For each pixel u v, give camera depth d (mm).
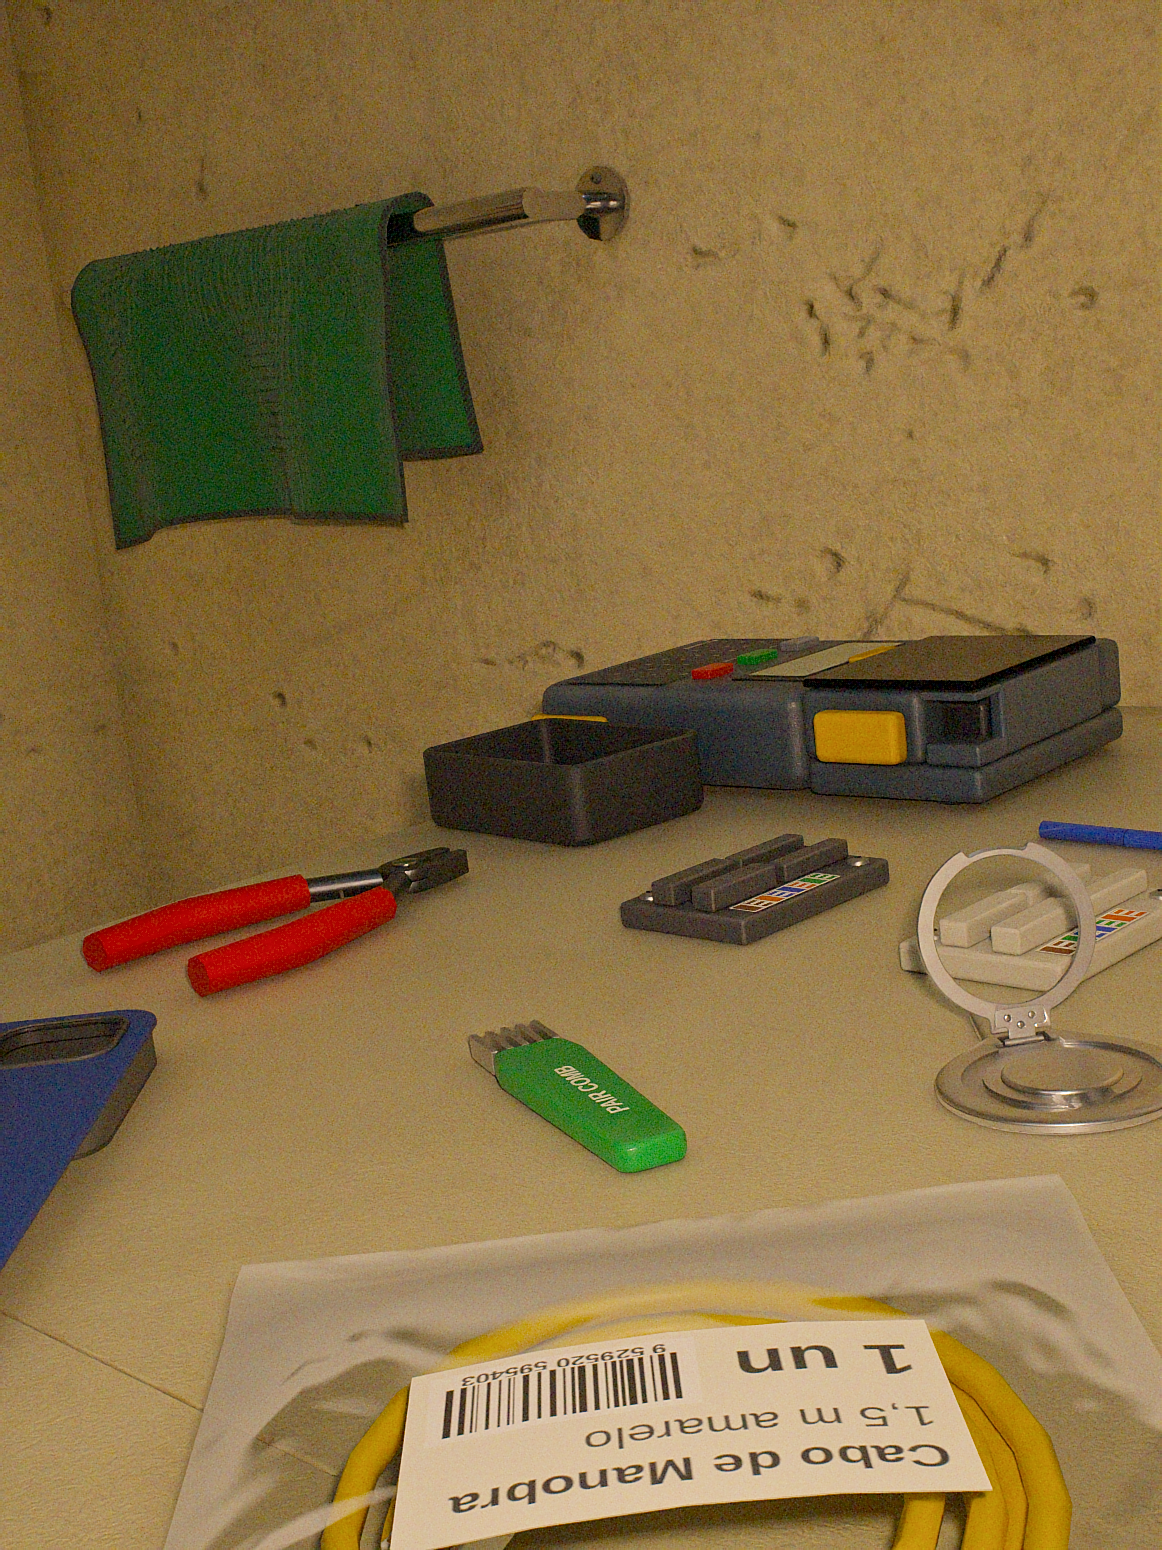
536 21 976
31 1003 584
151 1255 398
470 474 1082
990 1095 424
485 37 1002
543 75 981
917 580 893
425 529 1118
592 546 1030
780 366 920
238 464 1121
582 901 625
